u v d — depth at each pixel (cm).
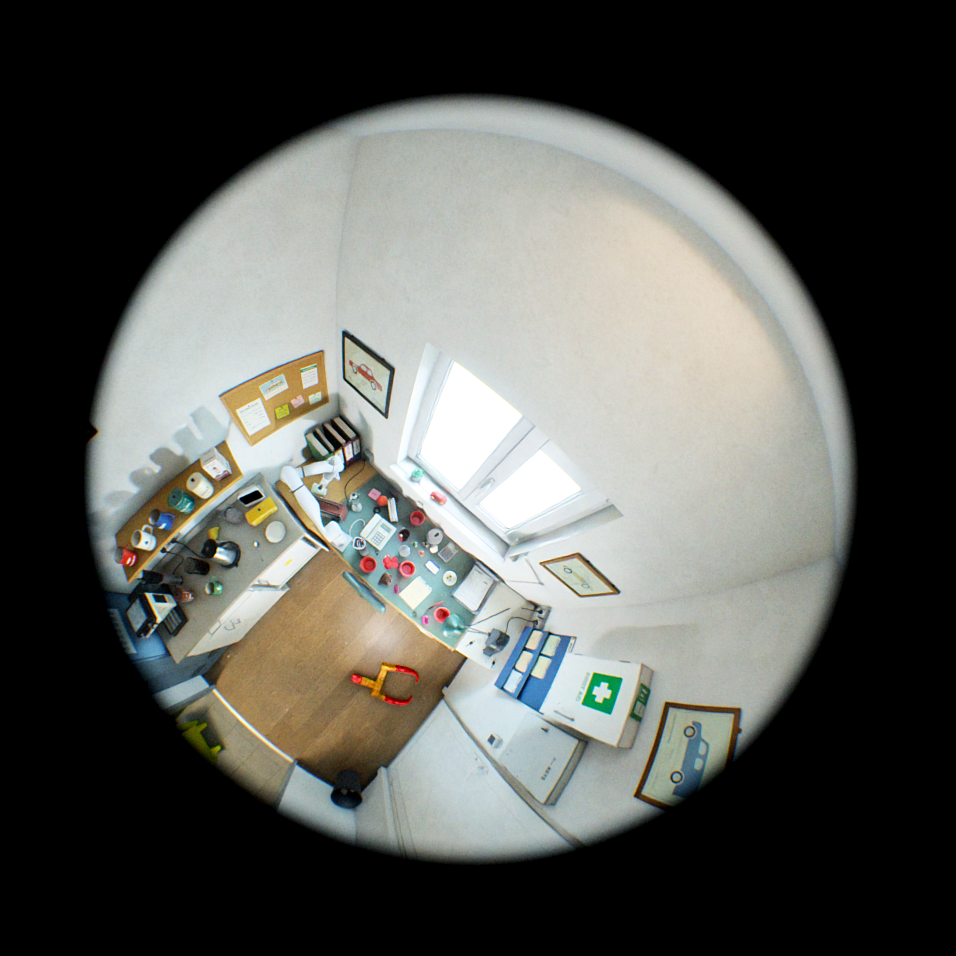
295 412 104.8
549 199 22.3
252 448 90.0
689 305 22.9
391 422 112.1
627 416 47.2
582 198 19.3
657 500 54.3
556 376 52.5
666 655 53.4
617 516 69.0
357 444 147.3
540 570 121.4
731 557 42.8
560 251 30.6
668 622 64.5
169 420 36.2
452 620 102.6
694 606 58.0
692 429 37.3
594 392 49.1
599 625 99.4
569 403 55.2
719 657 33.2
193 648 42.7
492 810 32.4
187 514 46.9
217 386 51.4
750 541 35.7
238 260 26.3
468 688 133.7
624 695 47.1
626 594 89.2
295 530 106.8
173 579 46.3
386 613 174.9
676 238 15.5
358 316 74.6
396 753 99.5
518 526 123.1
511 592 163.1
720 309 18.8
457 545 165.9
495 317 50.3
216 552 63.4
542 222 27.2
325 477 120.9
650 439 46.4
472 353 61.8
